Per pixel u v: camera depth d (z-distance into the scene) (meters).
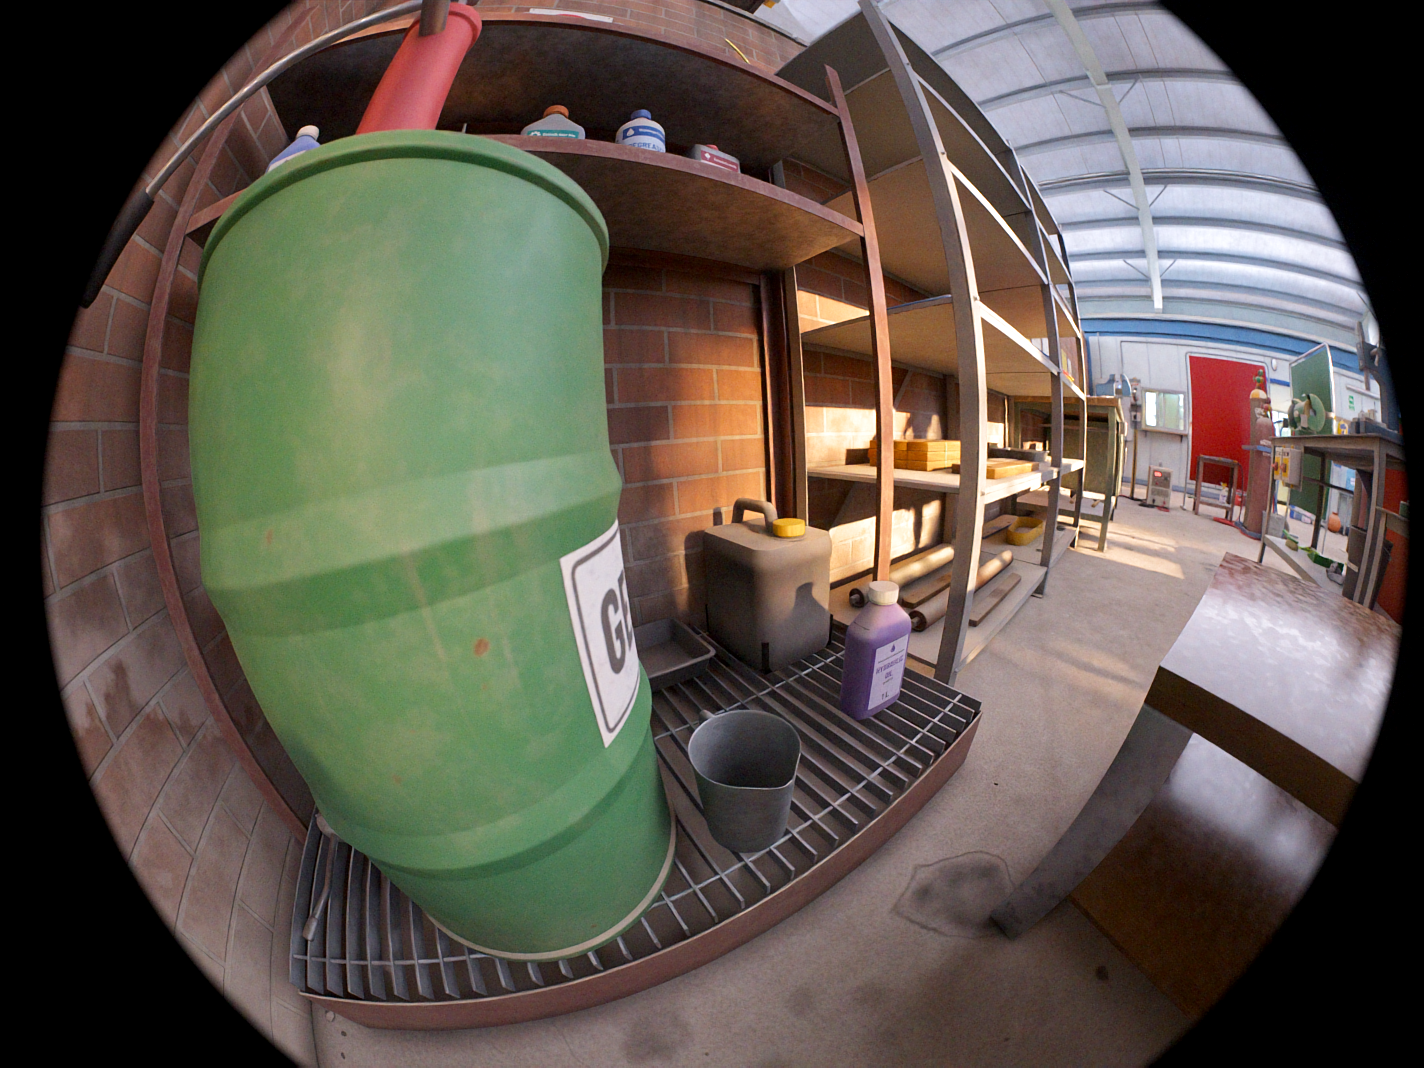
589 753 0.224
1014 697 0.713
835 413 1.087
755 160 0.702
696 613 0.951
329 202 0.066
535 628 0.189
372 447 0.115
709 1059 0.144
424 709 0.139
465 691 0.155
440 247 0.115
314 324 0.084
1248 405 1.267
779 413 0.947
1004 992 0.143
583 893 0.211
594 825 0.223
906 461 0.955
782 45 0.685
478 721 0.160
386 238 0.094
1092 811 0.189
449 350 0.133
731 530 0.780
